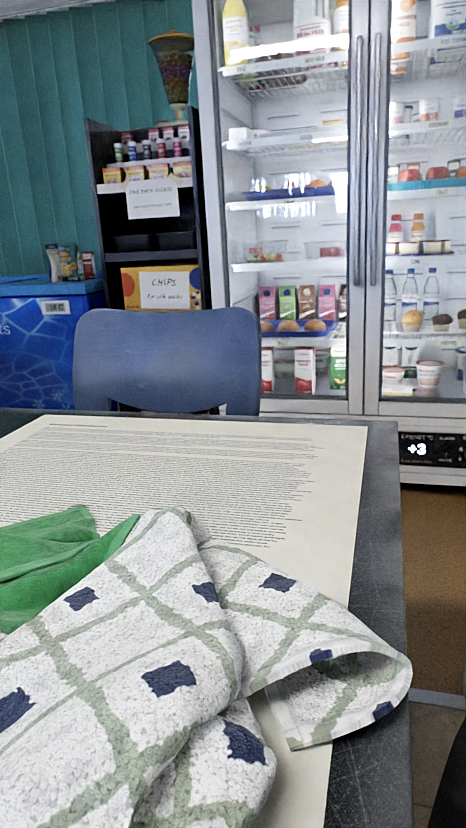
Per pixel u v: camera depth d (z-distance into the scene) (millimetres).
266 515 468
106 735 202
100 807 186
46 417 768
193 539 348
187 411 1218
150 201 1974
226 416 732
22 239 2871
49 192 2777
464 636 1338
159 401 1239
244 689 255
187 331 1205
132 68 2478
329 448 605
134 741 200
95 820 184
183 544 337
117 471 574
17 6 2505
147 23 2397
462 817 316
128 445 646
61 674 255
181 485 534
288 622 295
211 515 473
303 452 598
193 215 2482
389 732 261
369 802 230
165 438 662
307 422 692
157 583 316
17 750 205
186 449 624
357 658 302
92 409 1265
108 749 197
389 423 673
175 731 207
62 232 2802
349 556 403
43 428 722
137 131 2183
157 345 1230
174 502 500
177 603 294
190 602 293
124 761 194
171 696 218
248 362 1133
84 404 1263
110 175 2022
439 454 1923
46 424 738
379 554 404
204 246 2002
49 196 2782
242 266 1994
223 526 454
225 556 367
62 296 2132
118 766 193
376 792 234
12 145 2735
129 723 206
